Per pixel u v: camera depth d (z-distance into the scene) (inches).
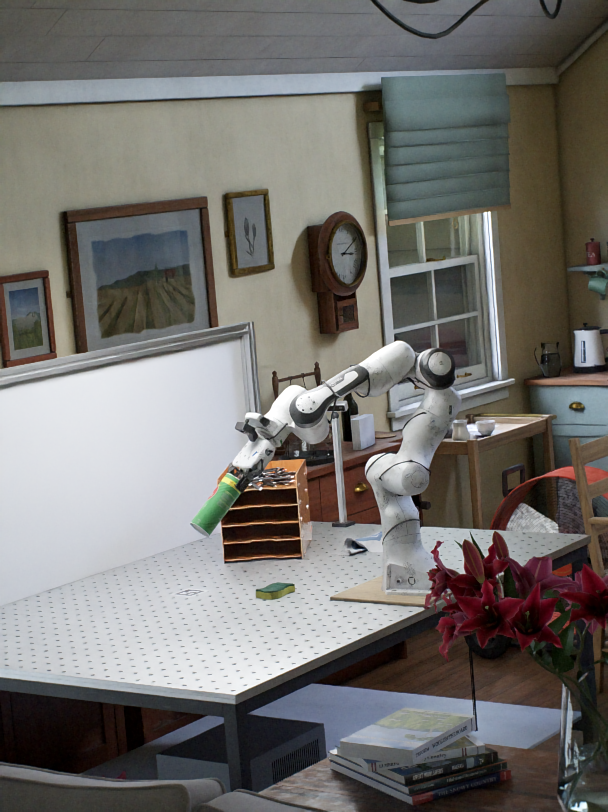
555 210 398.09
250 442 223.04
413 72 352.61
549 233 396.13
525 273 388.34
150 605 229.37
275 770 224.49
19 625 224.66
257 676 194.19
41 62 270.36
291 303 325.15
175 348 259.79
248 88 313.37
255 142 316.91
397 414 348.05
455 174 359.77
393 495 224.65
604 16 385.51
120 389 253.18
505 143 374.14
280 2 296.76
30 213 275.04
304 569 242.22
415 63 349.98
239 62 307.12
